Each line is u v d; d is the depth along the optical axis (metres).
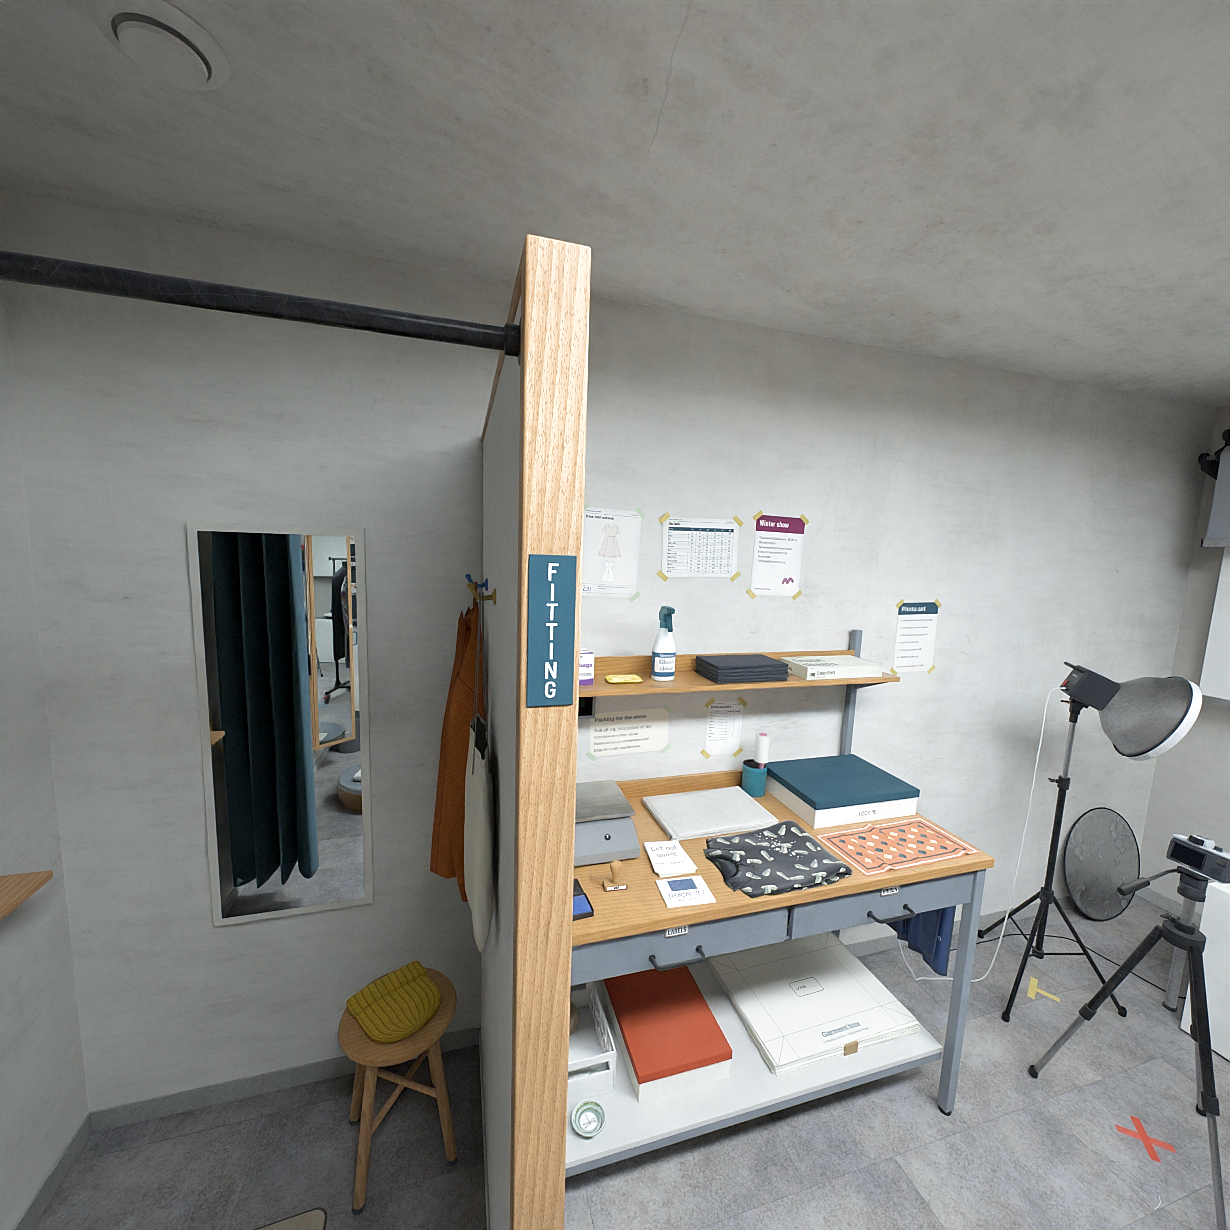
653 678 1.741
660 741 1.946
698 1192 1.481
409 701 1.673
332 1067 1.751
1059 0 0.743
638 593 1.843
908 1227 1.420
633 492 1.793
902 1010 1.799
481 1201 1.442
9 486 1.293
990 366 2.150
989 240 1.306
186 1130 1.587
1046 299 1.587
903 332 1.857
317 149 1.082
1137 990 2.242
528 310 0.567
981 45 0.812
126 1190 1.438
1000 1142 1.636
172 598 1.456
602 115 0.971
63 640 1.399
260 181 1.187
